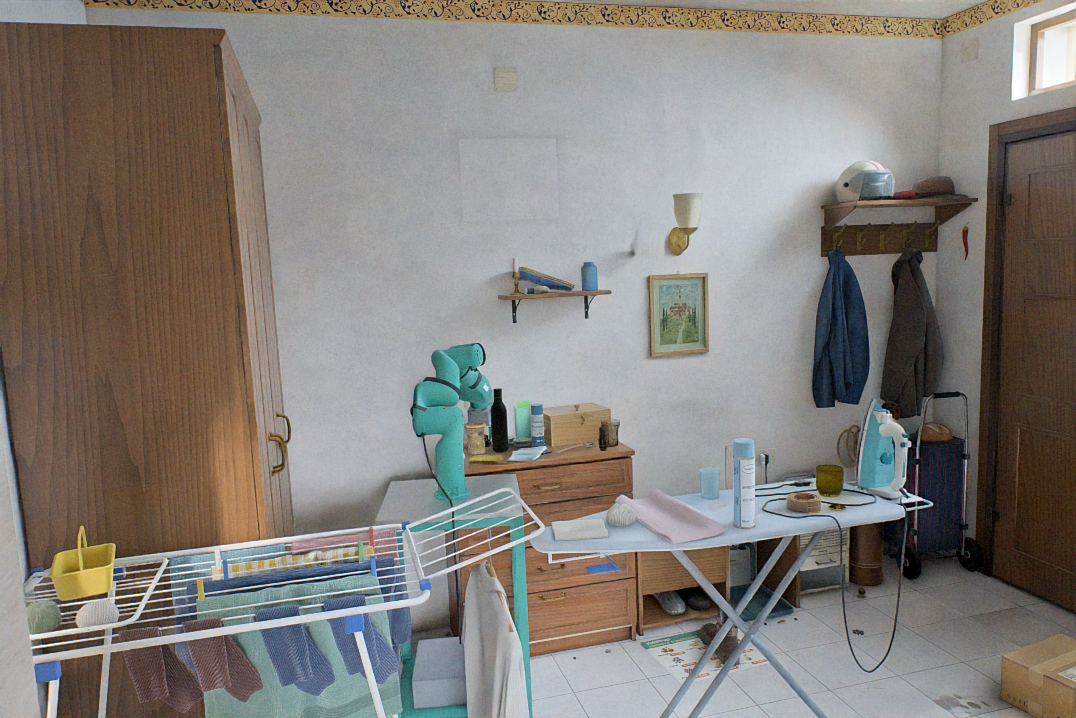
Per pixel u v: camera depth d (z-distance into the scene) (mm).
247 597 1732
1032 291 3492
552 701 2930
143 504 2031
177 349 2008
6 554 513
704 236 3682
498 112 3360
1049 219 3384
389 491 2793
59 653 1510
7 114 1849
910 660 3109
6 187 1866
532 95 3390
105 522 2012
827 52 3737
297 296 3232
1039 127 3392
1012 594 3649
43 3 2451
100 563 1886
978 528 3891
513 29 3335
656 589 3398
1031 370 3529
